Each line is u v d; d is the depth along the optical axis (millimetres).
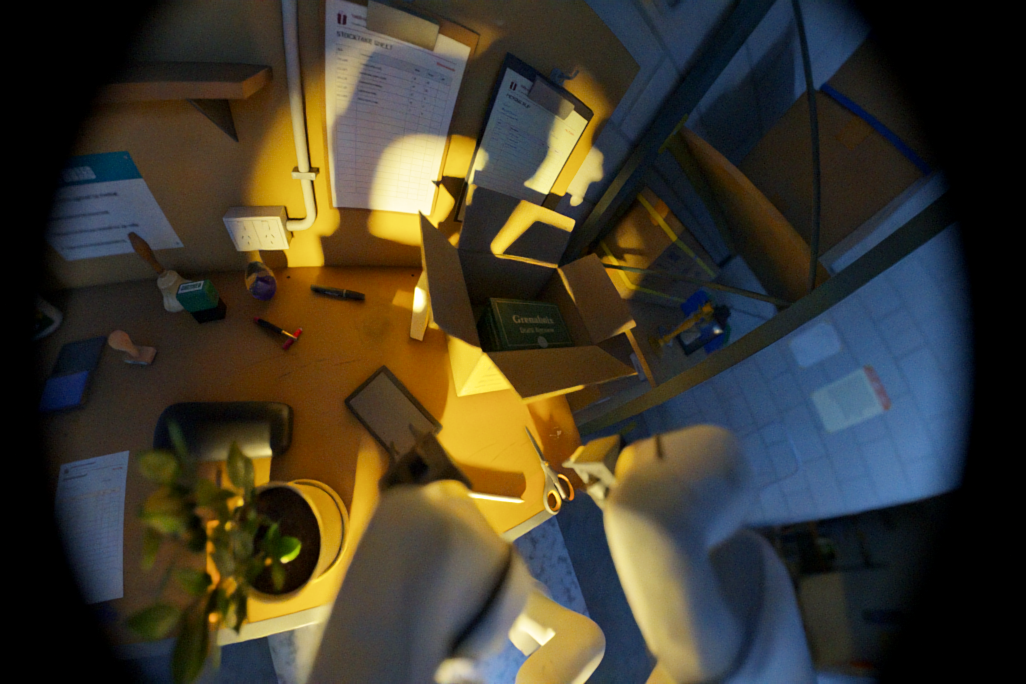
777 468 1136
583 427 763
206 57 109
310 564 188
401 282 557
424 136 324
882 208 152
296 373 355
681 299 934
